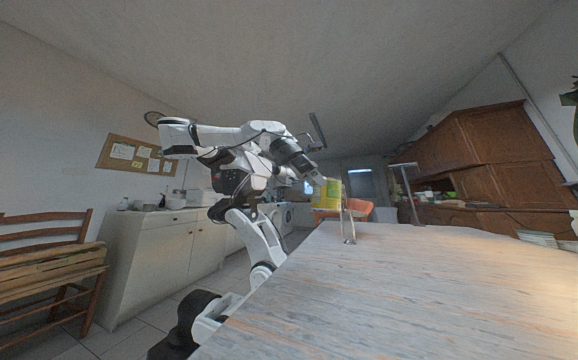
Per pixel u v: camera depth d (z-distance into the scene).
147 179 1.533
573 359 0.171
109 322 0.863
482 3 0.895
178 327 0.665
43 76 1.057
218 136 0.378
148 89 1.561
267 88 1.569
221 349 0.188
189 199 1.688
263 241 0.638
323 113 2.053
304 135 2.778
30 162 0.970
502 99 1.242
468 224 1.130
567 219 0.896
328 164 4.493
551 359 0.172
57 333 0.840
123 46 1.119
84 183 1.159
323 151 3.772
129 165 1.411
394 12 0.933
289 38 1.078
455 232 0.762
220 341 0.199
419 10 0.925
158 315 0.960
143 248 0.998
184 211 1.264
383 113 2.072
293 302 0.270
